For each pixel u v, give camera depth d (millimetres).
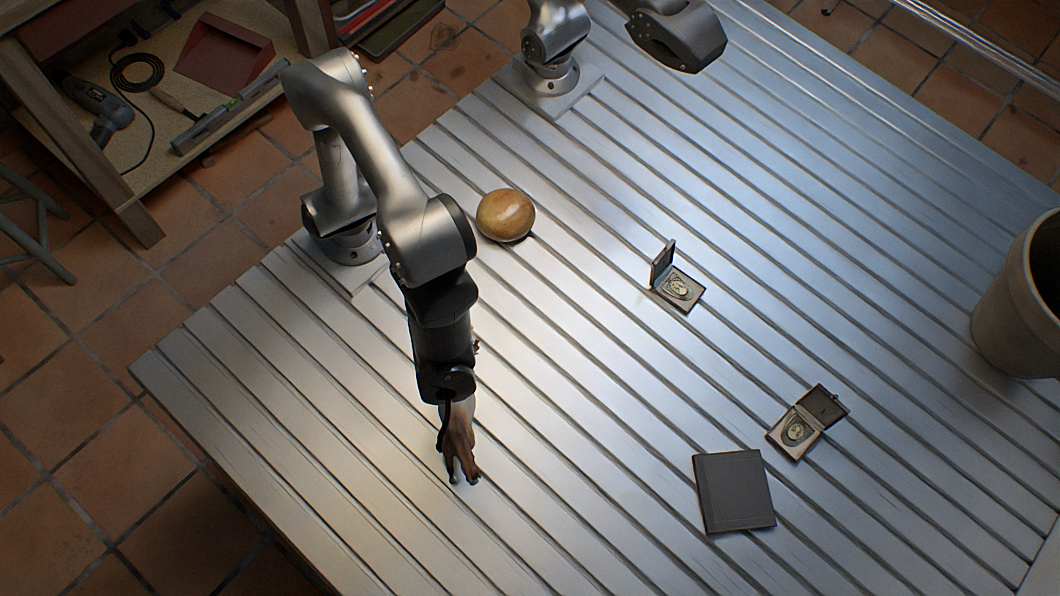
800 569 1043
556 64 1302
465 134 1319
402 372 1126
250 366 1114
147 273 2115
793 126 1376
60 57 2191
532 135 1330
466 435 953
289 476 1050
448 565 1015
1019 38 2739
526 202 1215
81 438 1910
